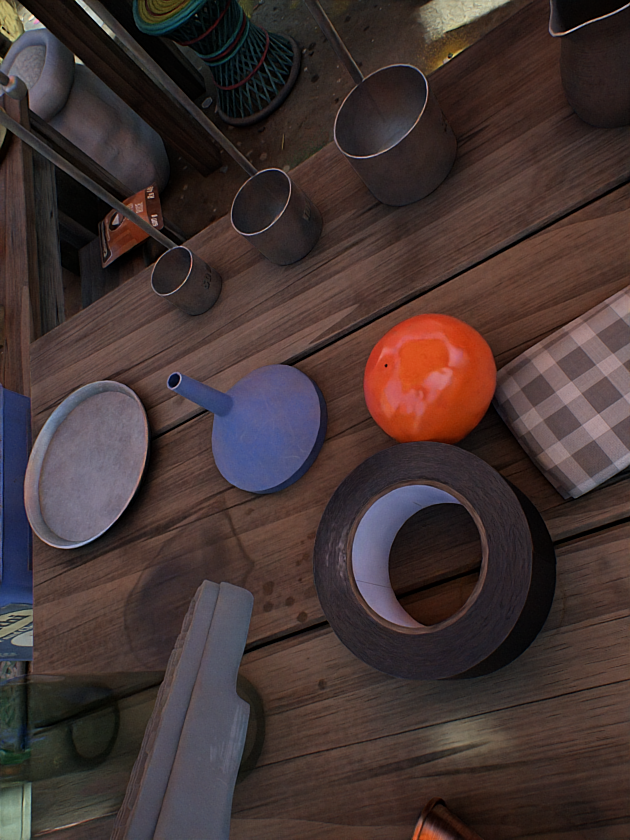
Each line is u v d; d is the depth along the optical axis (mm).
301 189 563
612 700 337
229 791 94
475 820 352
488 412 415
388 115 507
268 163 1853
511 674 363
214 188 1942
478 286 446
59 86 1710
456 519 405
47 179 1486
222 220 603
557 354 390
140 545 533
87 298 1754
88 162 1643
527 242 438
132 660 501
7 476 686
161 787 91
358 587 371
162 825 86
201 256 603
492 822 348
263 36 1854
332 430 471
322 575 382
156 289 565
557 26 379
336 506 392
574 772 336
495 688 365
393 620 364
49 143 1554
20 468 704
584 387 376
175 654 118
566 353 388
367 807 382
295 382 478
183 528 515
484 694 367
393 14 1771
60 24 1535
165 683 120
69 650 537
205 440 532
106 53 1609
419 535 414
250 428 453
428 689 383
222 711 104
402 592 411
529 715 353
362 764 390
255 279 559
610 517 363
